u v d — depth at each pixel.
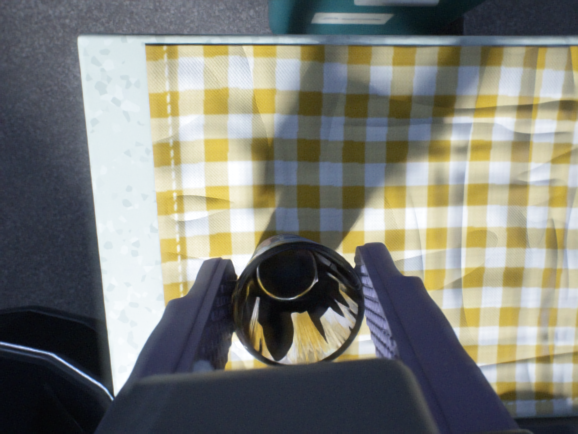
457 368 0.083
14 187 0.891
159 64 0.177
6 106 0.863
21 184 0.891
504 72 0.193
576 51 0.195
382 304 0.111
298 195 0.193
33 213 0.904
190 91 0.180
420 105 0.192
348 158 0.192
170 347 0.101
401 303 0.108
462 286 0.209
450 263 0.206
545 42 0.194
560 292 0.216
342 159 0.192
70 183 0.901
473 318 0.213
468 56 0.190
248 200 0.191
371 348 0.209
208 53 0.179
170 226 0.189
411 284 0.118
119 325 0.195
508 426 0.069
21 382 0.708
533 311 0.216
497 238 0.207
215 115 0.183
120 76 0.177
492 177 0.201
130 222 0.187
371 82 0.188
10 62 0.850
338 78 0.186
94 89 0.177
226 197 0.189
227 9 0.877
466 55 0.190
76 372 0.726
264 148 0.188
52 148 0.886
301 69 0.184
